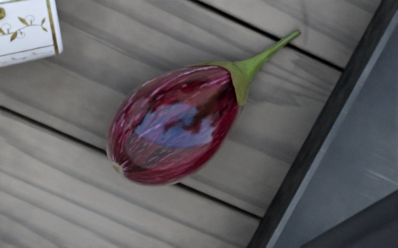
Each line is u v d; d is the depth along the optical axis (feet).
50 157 1.805
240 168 1.840
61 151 1.803
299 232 1.879
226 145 1.823
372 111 1.810
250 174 1.846
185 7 1.734
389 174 1.854
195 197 1.854
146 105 1.609
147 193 1.843
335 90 1.770
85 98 1.774
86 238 1.863
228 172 1.841
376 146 1.833
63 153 1.805
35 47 1.542
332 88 1.803
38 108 1.773
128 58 1.756
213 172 1.839
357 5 1.756
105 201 1.842
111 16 1.729
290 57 1.778
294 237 1.881
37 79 1.755
